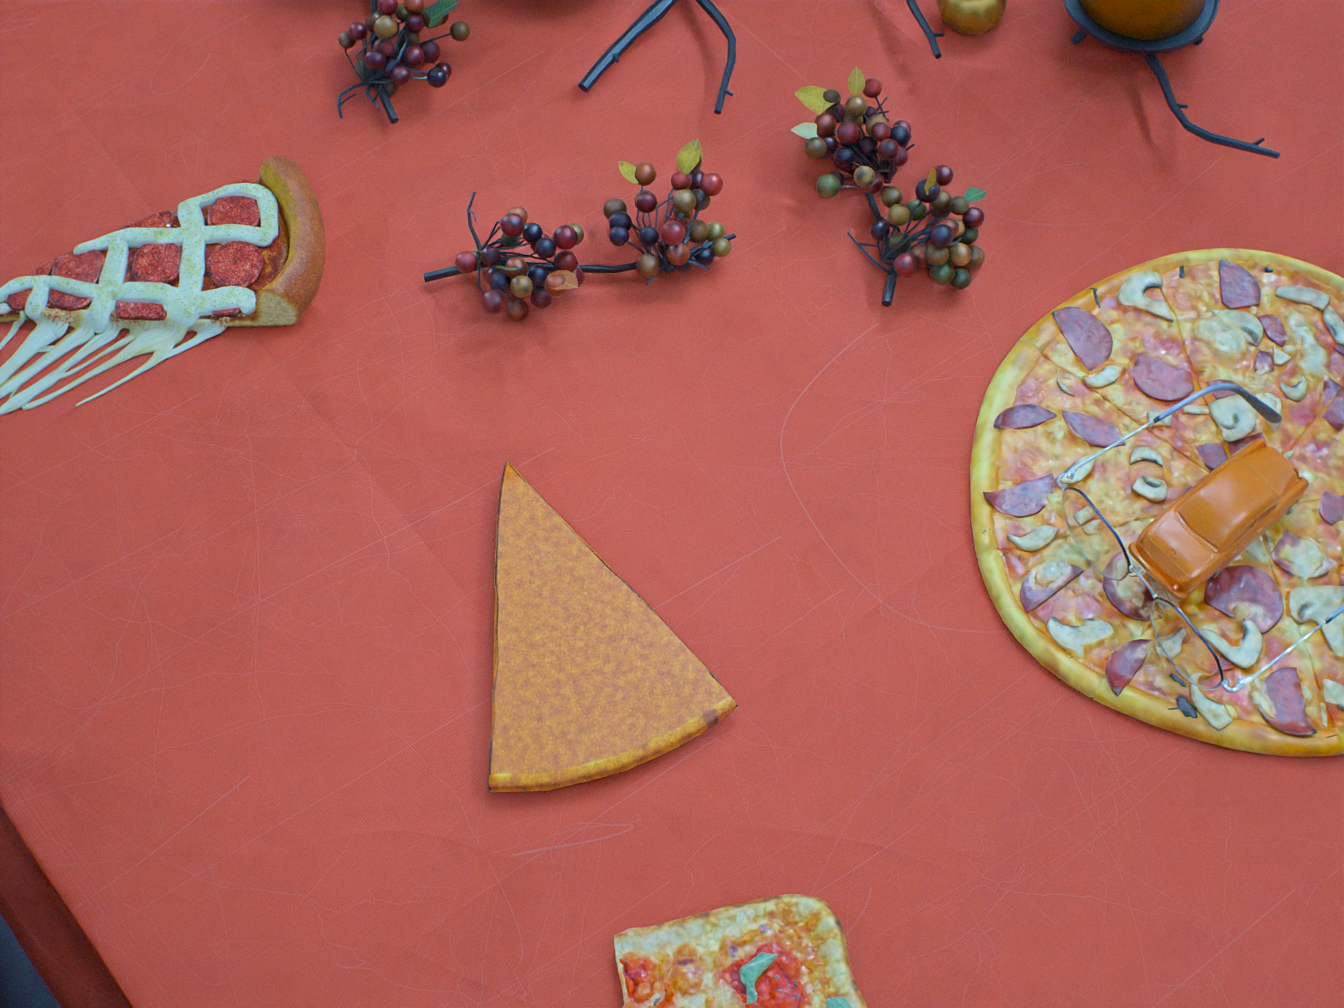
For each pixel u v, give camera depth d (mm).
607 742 1041
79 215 1220
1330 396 1132
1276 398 1132
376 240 1205
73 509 1127
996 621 1082
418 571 1104
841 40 1266
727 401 1148
